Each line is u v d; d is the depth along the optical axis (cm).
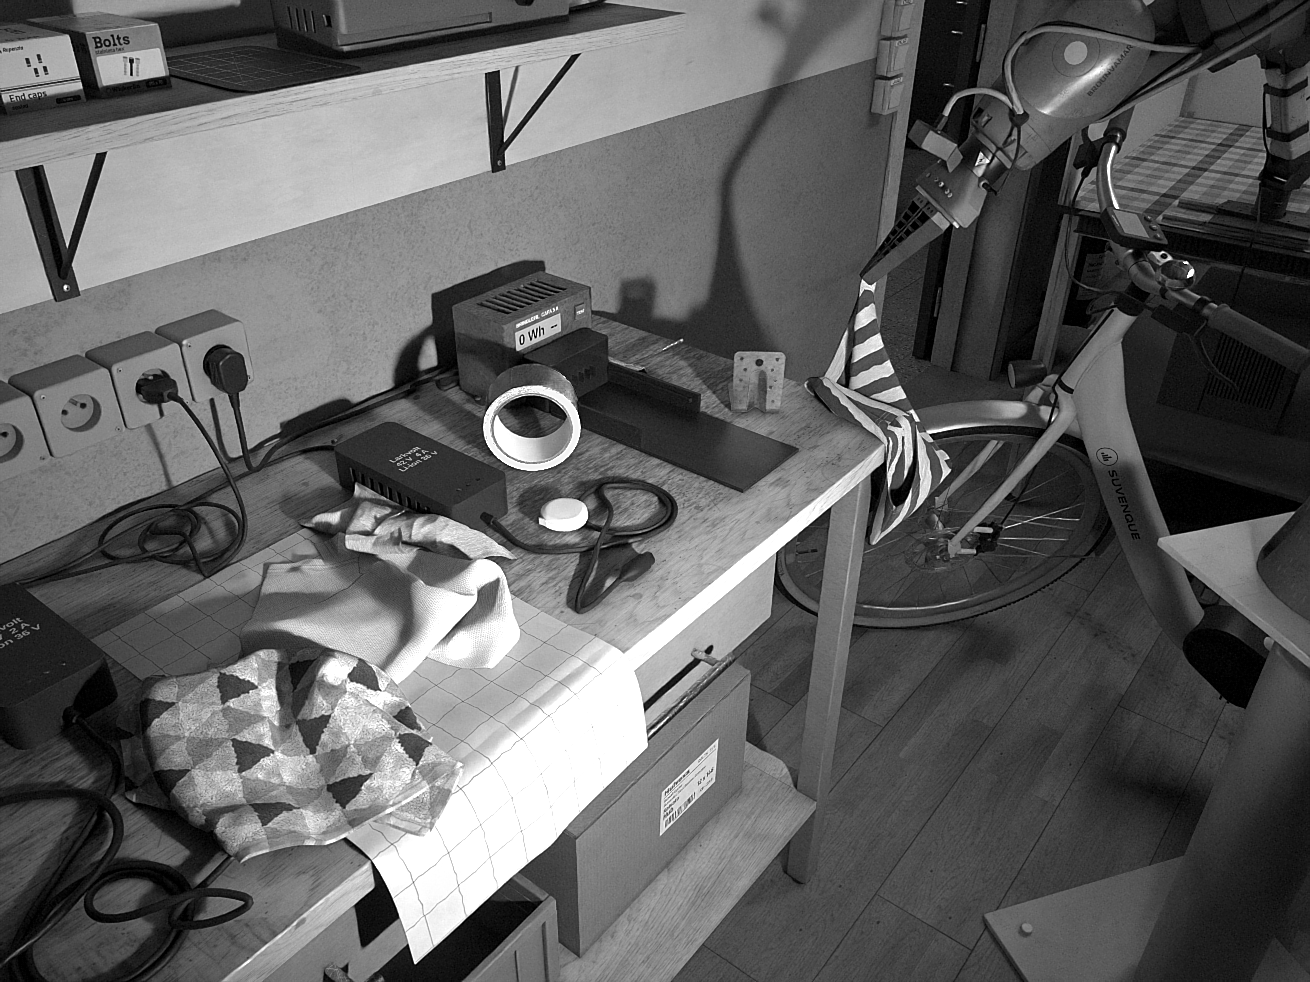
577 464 128.8
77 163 103.0
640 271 180.9
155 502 120.4
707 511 120.5
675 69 170.0
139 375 109.9
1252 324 140.4
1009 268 333.7
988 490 296.2
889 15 214.9
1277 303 269.3
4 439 102.8
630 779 143.3
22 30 84.6
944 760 210.6
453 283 147.6
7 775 86.2
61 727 90.2
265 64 98.4
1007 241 330.5
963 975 171.4
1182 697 226.8
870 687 228.1
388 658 95.8
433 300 145.7
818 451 132.3
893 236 132.5
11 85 81.3
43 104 83.5
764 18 184.4
